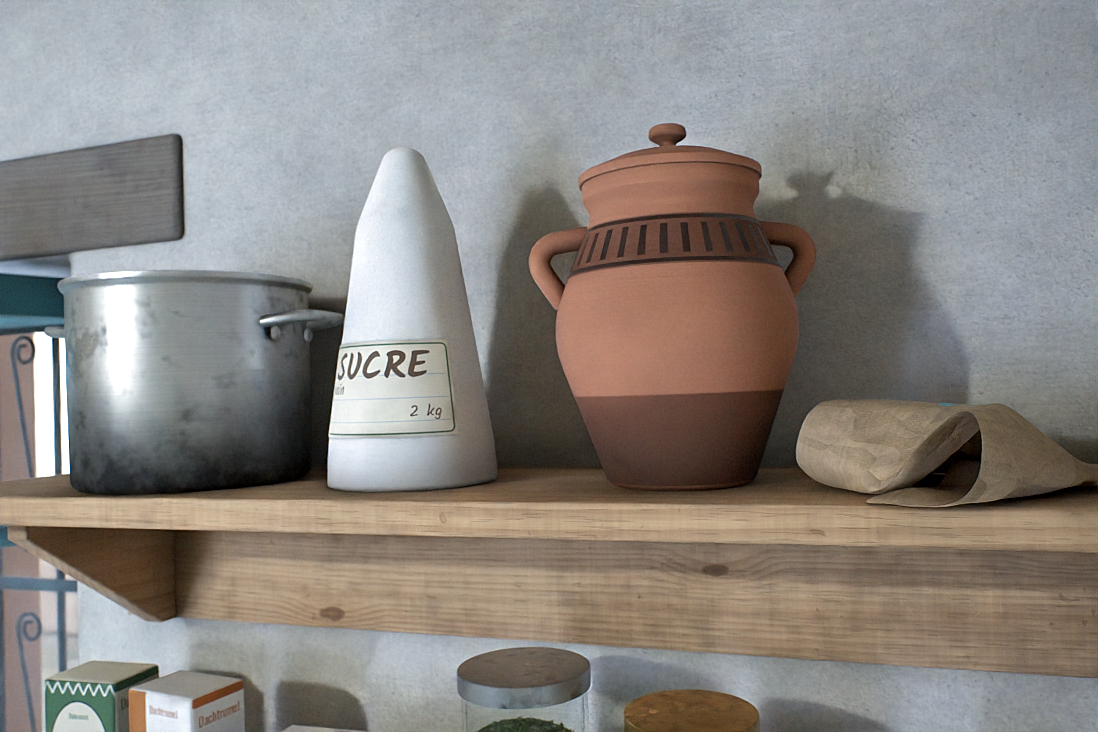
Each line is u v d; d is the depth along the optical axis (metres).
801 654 0.675
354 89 0.828
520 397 0.770
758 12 0.705
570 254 0.756
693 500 0.516
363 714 0.818
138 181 0.902
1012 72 0.644
